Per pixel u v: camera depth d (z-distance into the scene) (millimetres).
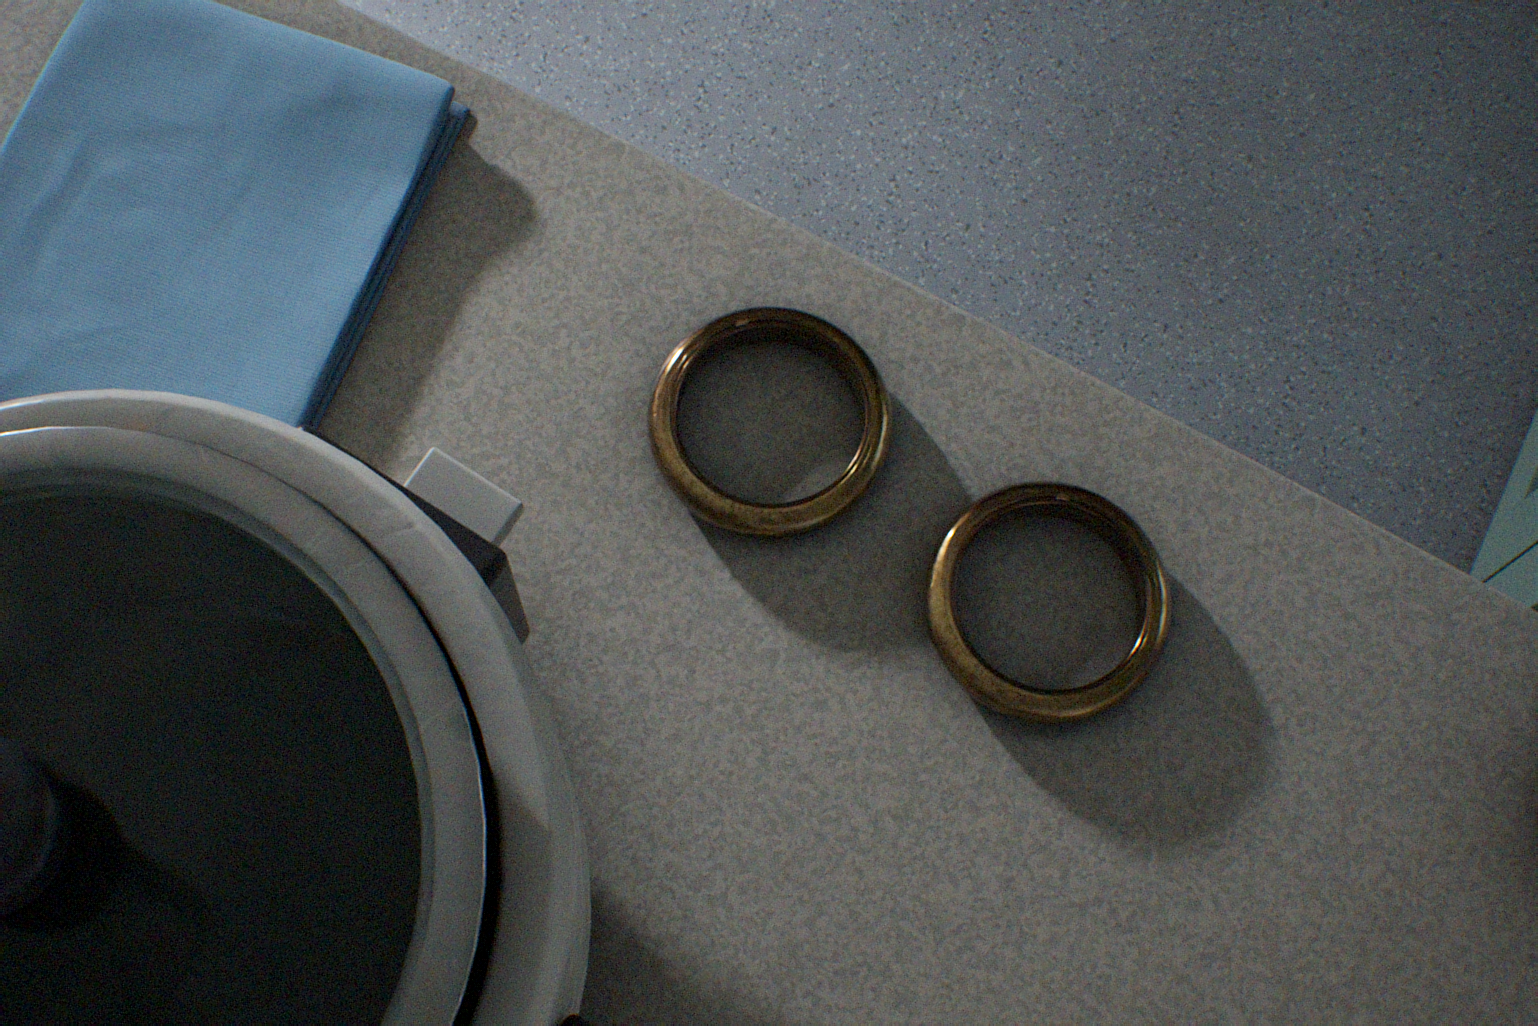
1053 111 1752
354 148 693
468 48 1755
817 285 692
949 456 674
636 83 1748
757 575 659
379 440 670
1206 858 633
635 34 1764
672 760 639
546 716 476
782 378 681
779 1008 615
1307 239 1720
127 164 692
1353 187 1738
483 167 703
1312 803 640
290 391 663
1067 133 1745
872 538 664
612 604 654
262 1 723
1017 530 666
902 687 648
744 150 1730
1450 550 1633
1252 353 1684
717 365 682
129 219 685
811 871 629
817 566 660
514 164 704
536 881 459
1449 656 657
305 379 664
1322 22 1793
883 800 636
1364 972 623
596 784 635
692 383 679
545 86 1744
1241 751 645
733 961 619
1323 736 647
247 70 700
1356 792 641
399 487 539
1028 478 672
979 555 663
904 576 660
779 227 699
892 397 680
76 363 665
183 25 706
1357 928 627
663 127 1735
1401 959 624
